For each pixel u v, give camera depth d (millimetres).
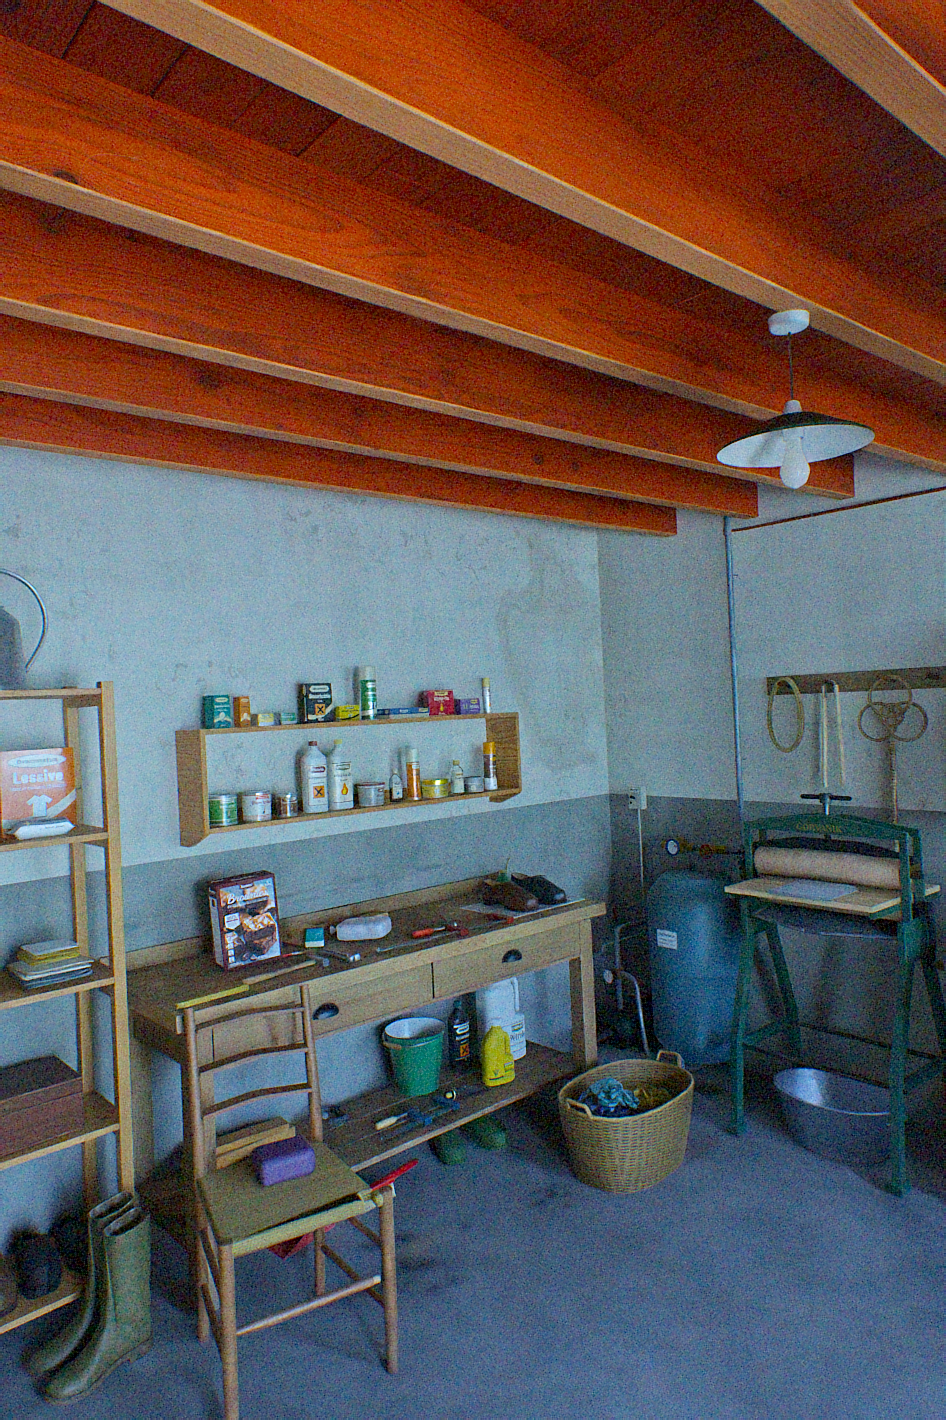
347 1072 3643
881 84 1186
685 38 1330
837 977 3831
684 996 3869
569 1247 2886
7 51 1273
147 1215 2523
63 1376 2373
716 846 4157
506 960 3431
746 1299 2610
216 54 1071
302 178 1569
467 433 2933
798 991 3964
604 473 3362
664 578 4406
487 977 3386
